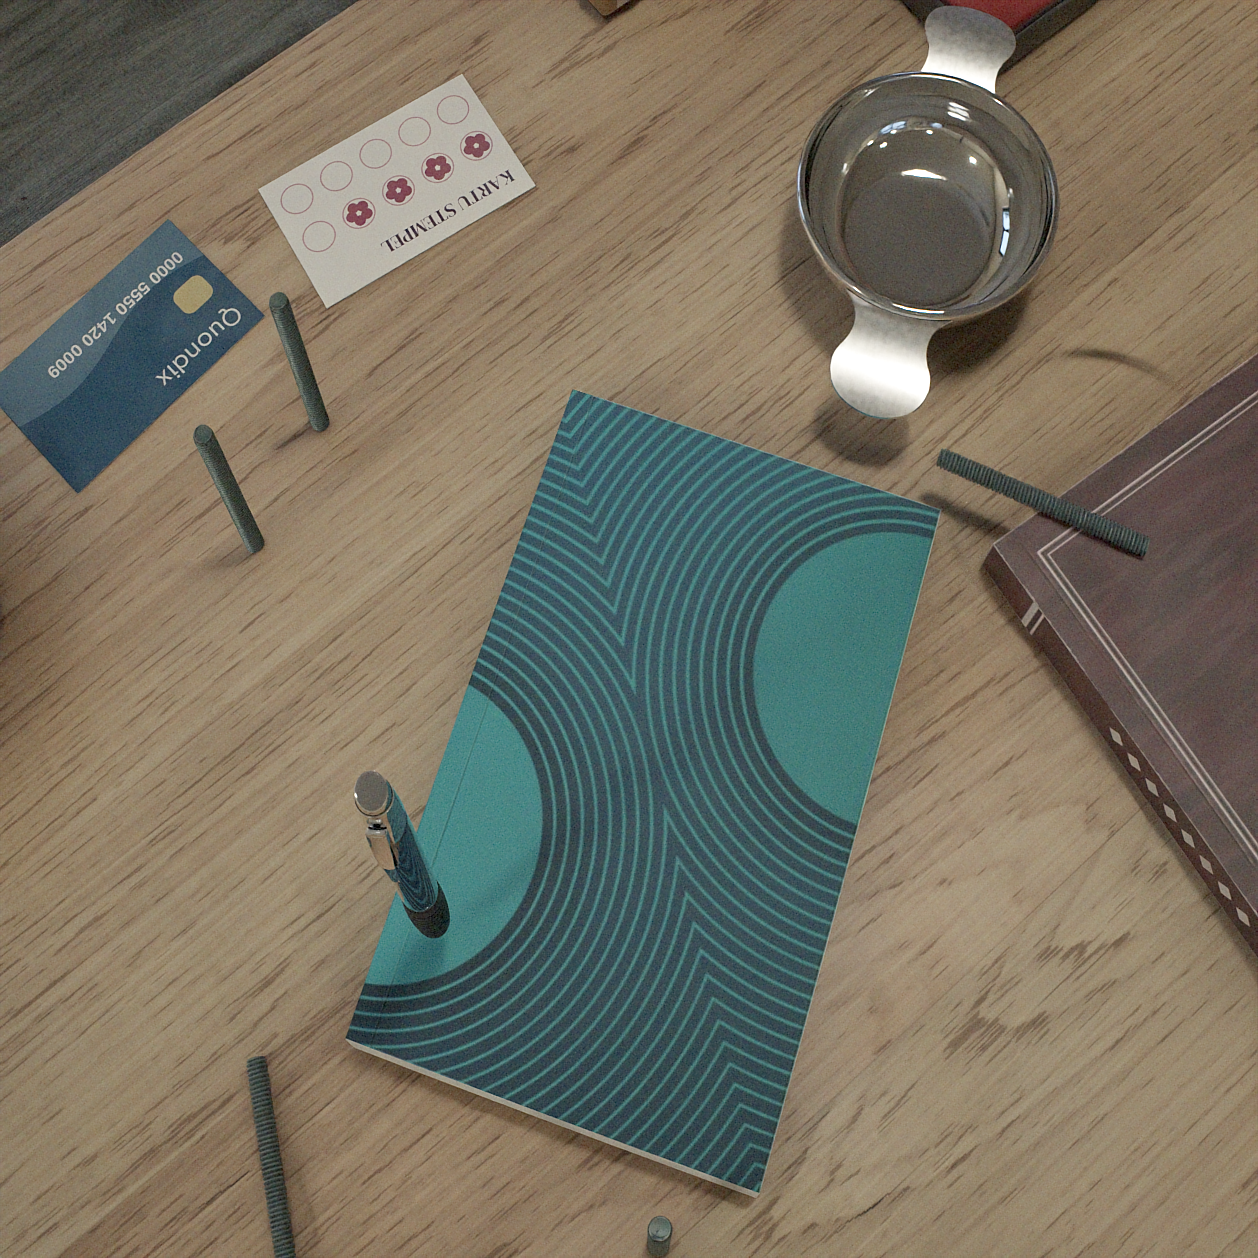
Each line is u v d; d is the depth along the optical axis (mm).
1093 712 522
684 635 519
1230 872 491
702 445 541
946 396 565
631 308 575
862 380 533
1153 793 511
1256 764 502
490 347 569
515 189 590
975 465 529
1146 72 611
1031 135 557
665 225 586
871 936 505
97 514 548
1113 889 510
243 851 511
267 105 602
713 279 579
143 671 530
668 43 612
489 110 602
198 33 1718
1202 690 509
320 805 516
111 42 1714
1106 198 592
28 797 516
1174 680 511
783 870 495
